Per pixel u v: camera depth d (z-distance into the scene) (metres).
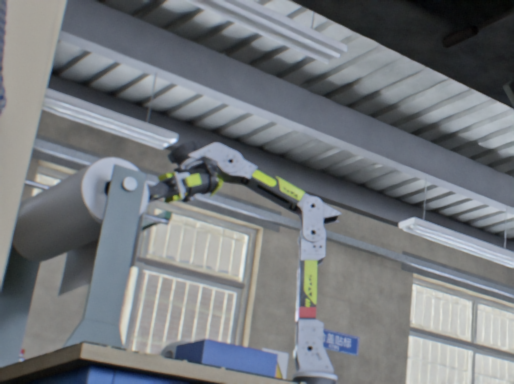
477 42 0.490
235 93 6.951
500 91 0.544
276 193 2.347
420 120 7.820
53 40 1.687
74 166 7.339
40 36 1.673
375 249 9.052
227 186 8.204
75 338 1.657
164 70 6.606
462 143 8.186
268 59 7.021
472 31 0.478
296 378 2.207
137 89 7.482
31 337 4.068
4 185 1.569
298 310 2.256
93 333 1.680
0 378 1.732
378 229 9.218
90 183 1.790
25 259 2.016
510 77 0.521
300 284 2.279
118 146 7.626
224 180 2.383
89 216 1.786
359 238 9.033
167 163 7.877
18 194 1.580
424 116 7.754
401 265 9.299
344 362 8.569
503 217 9.709
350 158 8.601
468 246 8.180
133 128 6.362
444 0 0.488
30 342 4.060
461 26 0.491
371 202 9.109
